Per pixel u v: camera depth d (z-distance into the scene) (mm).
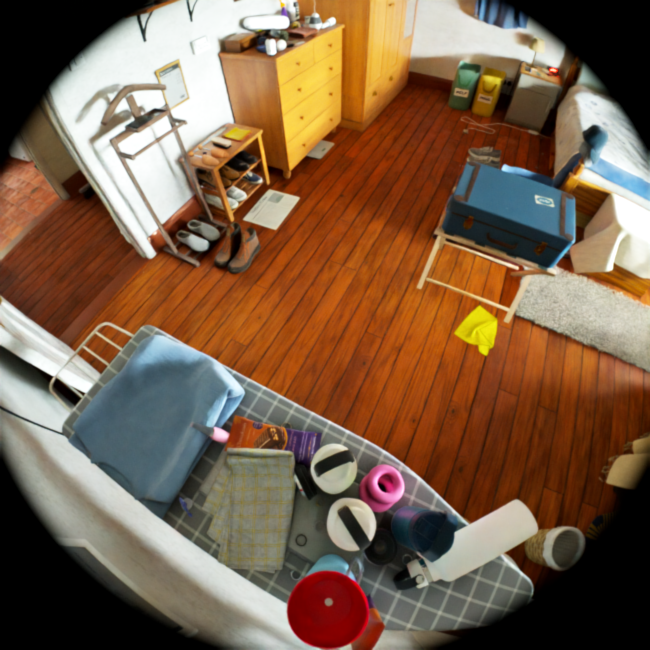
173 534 750
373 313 1881
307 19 2223
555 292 1900
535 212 1349
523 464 1403
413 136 2969
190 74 1808
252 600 621
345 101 2842
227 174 2191
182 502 592
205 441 654
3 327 770
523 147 2897
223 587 612
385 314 1875
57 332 1843
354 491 621
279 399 730
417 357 1722
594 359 1680
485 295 1937
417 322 1842
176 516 596
